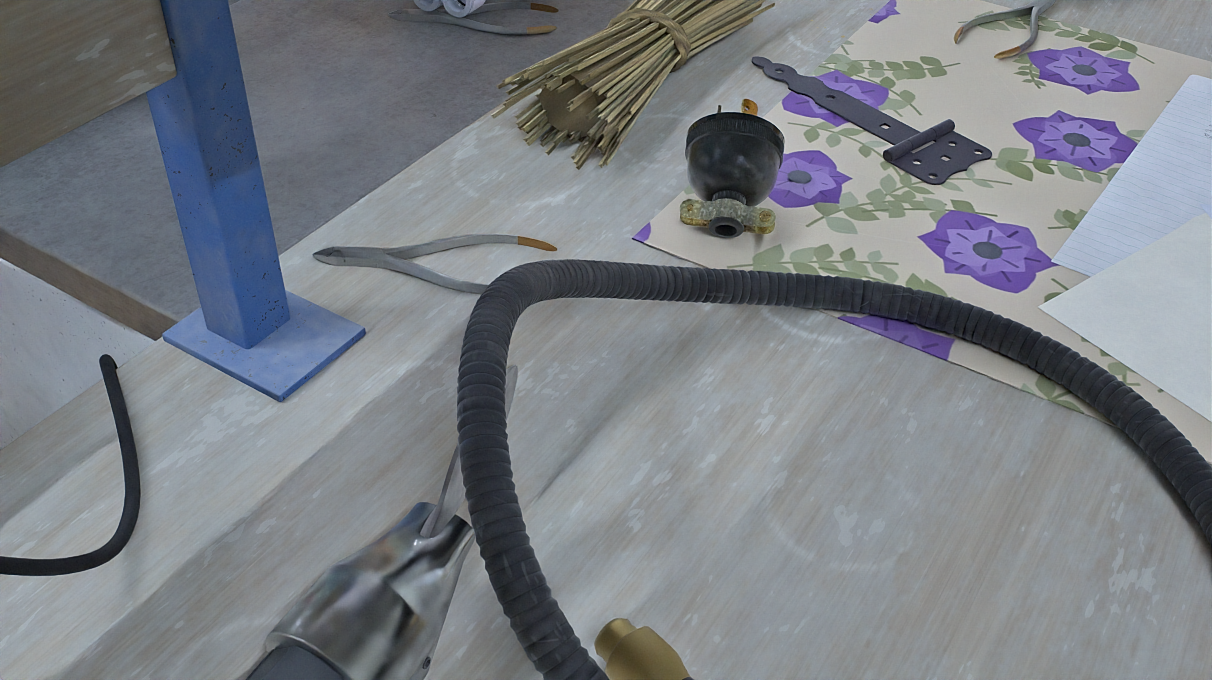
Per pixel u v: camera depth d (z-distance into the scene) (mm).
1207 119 756
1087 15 879
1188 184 697
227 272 534
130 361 563
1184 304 606
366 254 621
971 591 468
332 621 387
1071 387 548
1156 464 515
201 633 446
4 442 889
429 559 421
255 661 437
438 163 702
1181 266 632
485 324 438
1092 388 540
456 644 445
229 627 449
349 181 722
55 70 420
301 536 484
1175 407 550
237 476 508
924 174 697
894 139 727
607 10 912
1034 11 862
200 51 470
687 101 765
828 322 595
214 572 468
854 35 840
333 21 890
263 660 396
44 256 668
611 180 692
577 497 503
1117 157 720
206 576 467
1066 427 541
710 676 436
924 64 808
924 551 484
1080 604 464
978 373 568
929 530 492
